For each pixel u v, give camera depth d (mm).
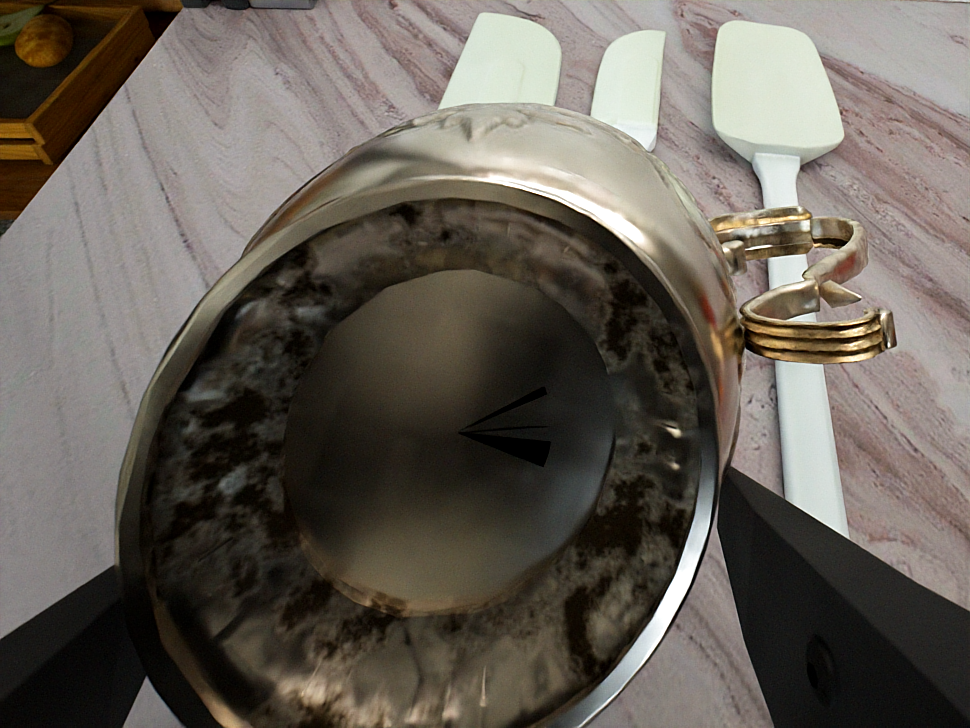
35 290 223
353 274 81
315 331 80
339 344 82
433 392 82
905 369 241
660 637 75
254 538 77
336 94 305
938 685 64
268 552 77
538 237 82
